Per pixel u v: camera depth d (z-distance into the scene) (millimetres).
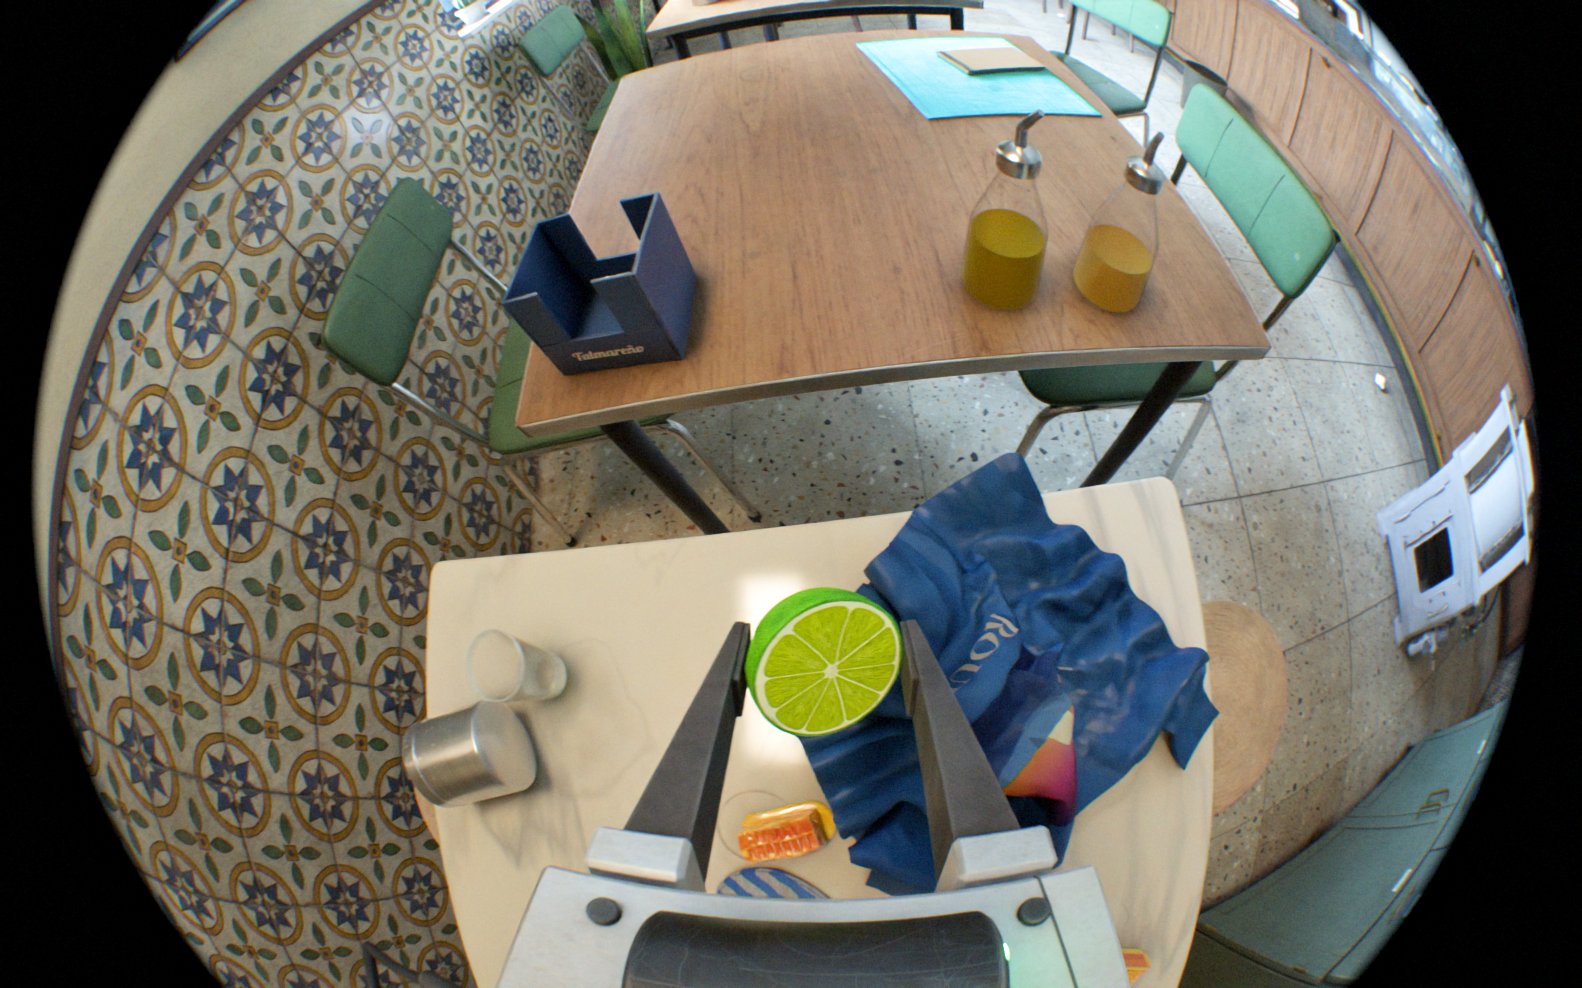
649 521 1214
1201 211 1313
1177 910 212
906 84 547
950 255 429
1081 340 380
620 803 318
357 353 549
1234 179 463
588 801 321
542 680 358
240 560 437
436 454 933
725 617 356
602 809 318
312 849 396
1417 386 724
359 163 614
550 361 458
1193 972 445
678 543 380
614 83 1292
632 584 374
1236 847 678
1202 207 1319
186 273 277
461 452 1015
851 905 73
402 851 595
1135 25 754
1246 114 1352
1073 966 50
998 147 287
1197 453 1047
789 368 410
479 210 1040
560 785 328
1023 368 400
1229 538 962
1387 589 752
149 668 202
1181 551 315
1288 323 1110
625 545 387
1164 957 193
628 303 362
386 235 586
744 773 316
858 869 281
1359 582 803
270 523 507
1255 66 1030
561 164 1425
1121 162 454
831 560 358
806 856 289
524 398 448
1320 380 1025
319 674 558
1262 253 466
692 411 1299
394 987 362
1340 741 666
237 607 416
